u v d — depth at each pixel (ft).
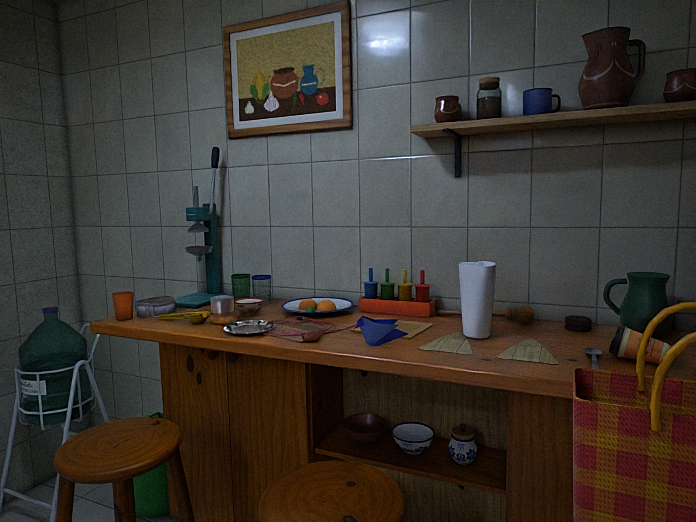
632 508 2.493
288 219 6.383
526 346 4.209
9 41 7.140
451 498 5.784
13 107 7.218
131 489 5.036
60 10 7.744
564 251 5.023
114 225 7.761
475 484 4.809
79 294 8.288
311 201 6.209
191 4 6.660
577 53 4.778
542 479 4.427
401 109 5.583
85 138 7.823
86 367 6.900
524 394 4.412
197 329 5.030
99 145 7.706
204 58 6.668
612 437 2.484
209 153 6.809
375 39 5.622
